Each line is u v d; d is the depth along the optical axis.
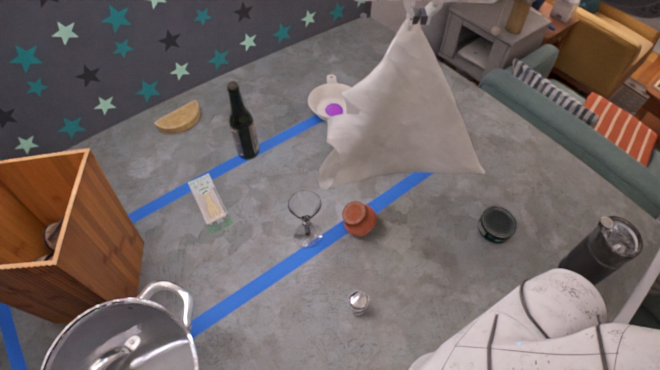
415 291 0.782
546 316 0.367
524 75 1.401
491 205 0.913
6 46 0.737
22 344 0.685
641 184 1.062
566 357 0.281
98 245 0.613
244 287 0.782
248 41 1.178
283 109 1.105
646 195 1.053
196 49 1.079
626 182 1.088
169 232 0.856
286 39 1.271
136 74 1.007
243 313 0.749
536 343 0.310
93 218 0.603
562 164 0.997
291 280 0.793
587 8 2.226
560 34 2.089
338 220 0.883
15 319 0.715
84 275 0.554
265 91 1.153
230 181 0.946
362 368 0.690
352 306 0.713
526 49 1.825
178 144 1.019
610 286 0.784
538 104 1.261
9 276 0.492
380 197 0.923
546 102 1.262
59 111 0.923
